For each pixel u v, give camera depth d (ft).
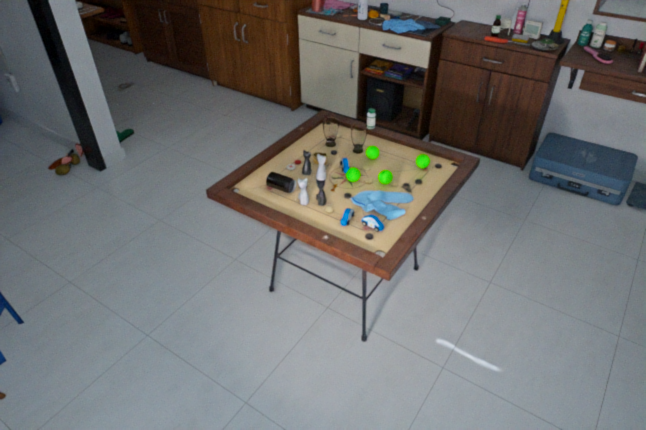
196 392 6.595
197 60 14.264
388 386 6.642
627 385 6.624
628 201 9.680
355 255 5.540
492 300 7.816
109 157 10.841
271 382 6.703
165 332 7.377
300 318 7.564
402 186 6.681
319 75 12.054
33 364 6.958
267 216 6.101
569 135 10.663
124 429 6.200
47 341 7.266
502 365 6.883
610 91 8.576
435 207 6.215
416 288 8.030
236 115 12.828
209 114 12.884
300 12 11.376
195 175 10.658
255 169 7.020
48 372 6.854
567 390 6.573
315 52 11.750
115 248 8.846
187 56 14.444
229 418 6.303
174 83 14.438
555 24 9.334
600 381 6.674
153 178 10.581
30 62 10.495
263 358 7.005
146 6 14.241
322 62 11.790
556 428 6.164
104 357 7.040
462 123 10.836
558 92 10.318
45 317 7.620
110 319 7.579
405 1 11.159
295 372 6.822
